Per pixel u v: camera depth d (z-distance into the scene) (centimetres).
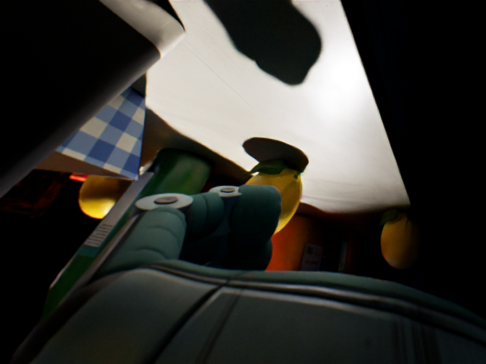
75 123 6.3
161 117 17.4
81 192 26.6
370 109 12.7
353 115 13.5
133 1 7.8
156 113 16.9
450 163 262.3
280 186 19.3
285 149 19.3
